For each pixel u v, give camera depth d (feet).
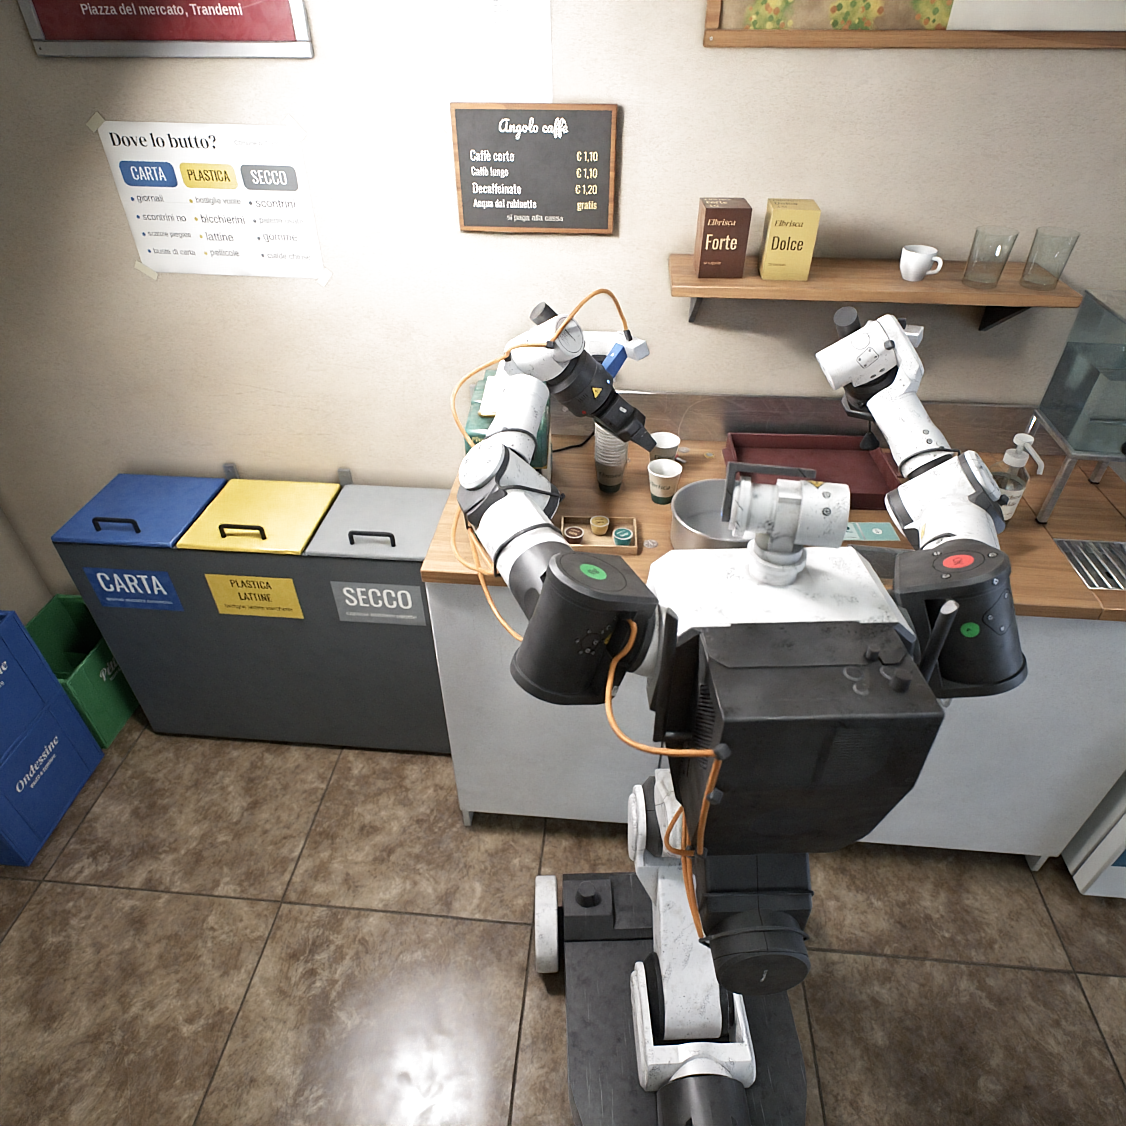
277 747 7.187
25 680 6.088
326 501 6.141
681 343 5.433
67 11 4.468
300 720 6.926
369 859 6.267
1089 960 5.615
